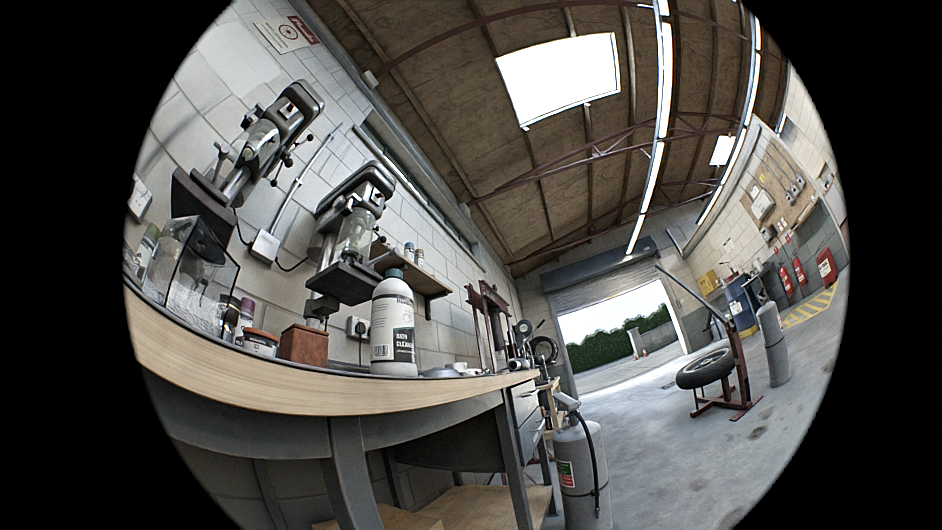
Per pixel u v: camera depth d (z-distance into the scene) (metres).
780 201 0.870
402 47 1.279
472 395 0.330
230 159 0.135
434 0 0.940
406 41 1.240
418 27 1.152
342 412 0.121
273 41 0.327
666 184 4.036
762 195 1.182
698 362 1.192
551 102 2.294
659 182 4.189
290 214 0.634
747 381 0.514
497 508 0.525
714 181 3.663
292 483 0.215
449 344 1.546
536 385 2.028
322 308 0.484
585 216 4.515
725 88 1.421
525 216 3.882
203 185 0.113
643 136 3.019
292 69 0.561
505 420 0.526
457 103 1.975
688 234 4.250
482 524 0.408
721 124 2.189
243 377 0.061
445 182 2.862
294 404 0.088
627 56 1.689
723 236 2.469
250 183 0.373
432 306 1.520
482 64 1.669
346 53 1.074
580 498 0.405
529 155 2.845
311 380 0.111
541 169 2.867
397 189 1.545
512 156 2.782
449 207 2.671
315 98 0.389
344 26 0.846
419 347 1.206
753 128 0.911
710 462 0.314
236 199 0.335
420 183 2.270
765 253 1.403
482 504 0.571
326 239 0.650
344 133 1.045
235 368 0.058
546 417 1.782
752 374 0.687
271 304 0.481
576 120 2.530
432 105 1.906
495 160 2.756
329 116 0.913
